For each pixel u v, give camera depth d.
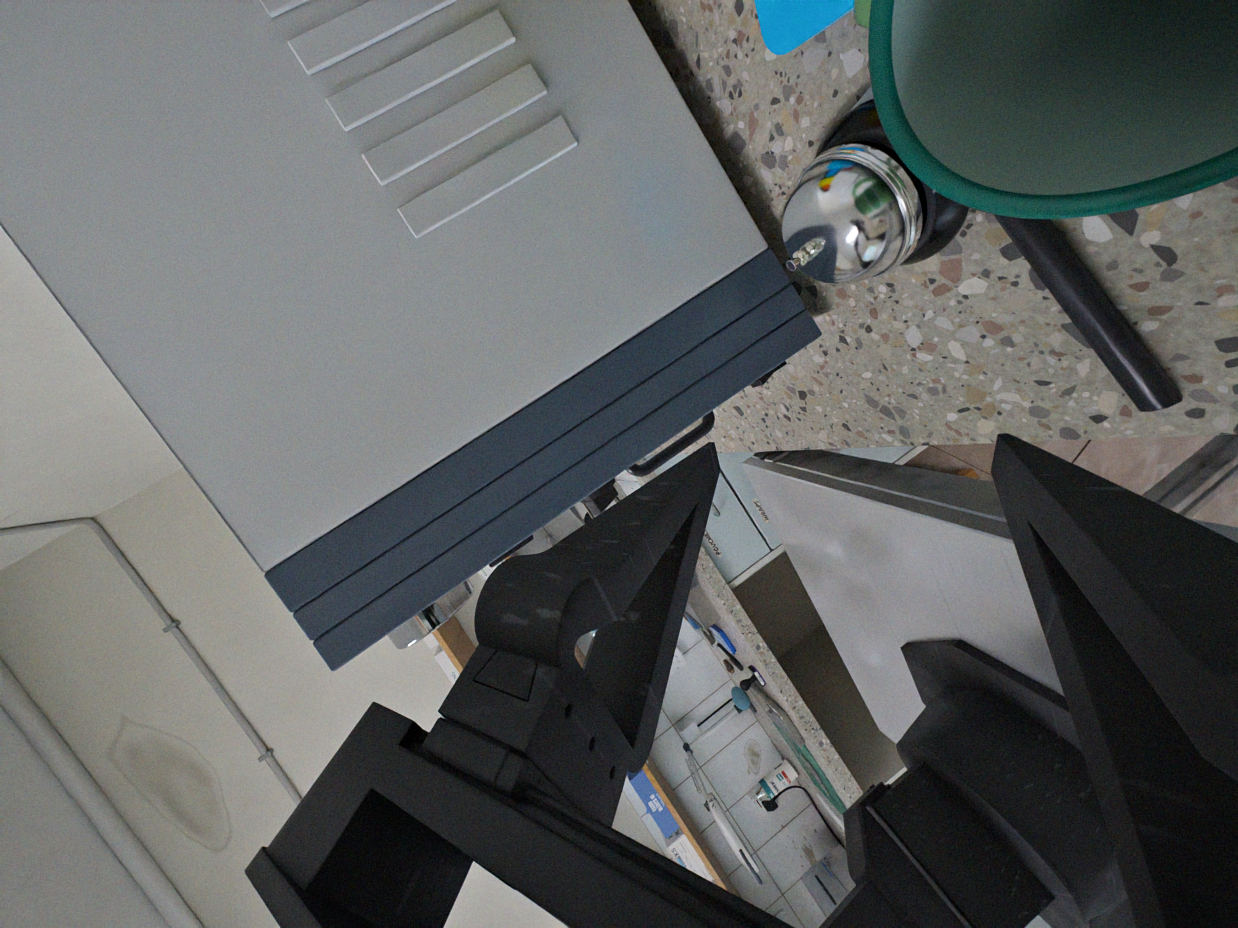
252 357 0.257
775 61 0.253
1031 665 0.328
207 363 0.254
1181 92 0.110
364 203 0.267
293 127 0.263
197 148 0.256
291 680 1.604
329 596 0.259
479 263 0.275
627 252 0.287
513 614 0.077
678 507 0.106
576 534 0.099
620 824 1.746
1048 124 0.119
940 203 0.205
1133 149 0.104
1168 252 0.171
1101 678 0.069
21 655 1.504
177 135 0.255
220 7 0.259
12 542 1.385
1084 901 0.303
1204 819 0.059
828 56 0.230
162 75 0.255
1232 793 0.059
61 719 1.515
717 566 1.173
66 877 1.366
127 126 0.252
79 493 1.345
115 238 0.250
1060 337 0.214
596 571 0.083
